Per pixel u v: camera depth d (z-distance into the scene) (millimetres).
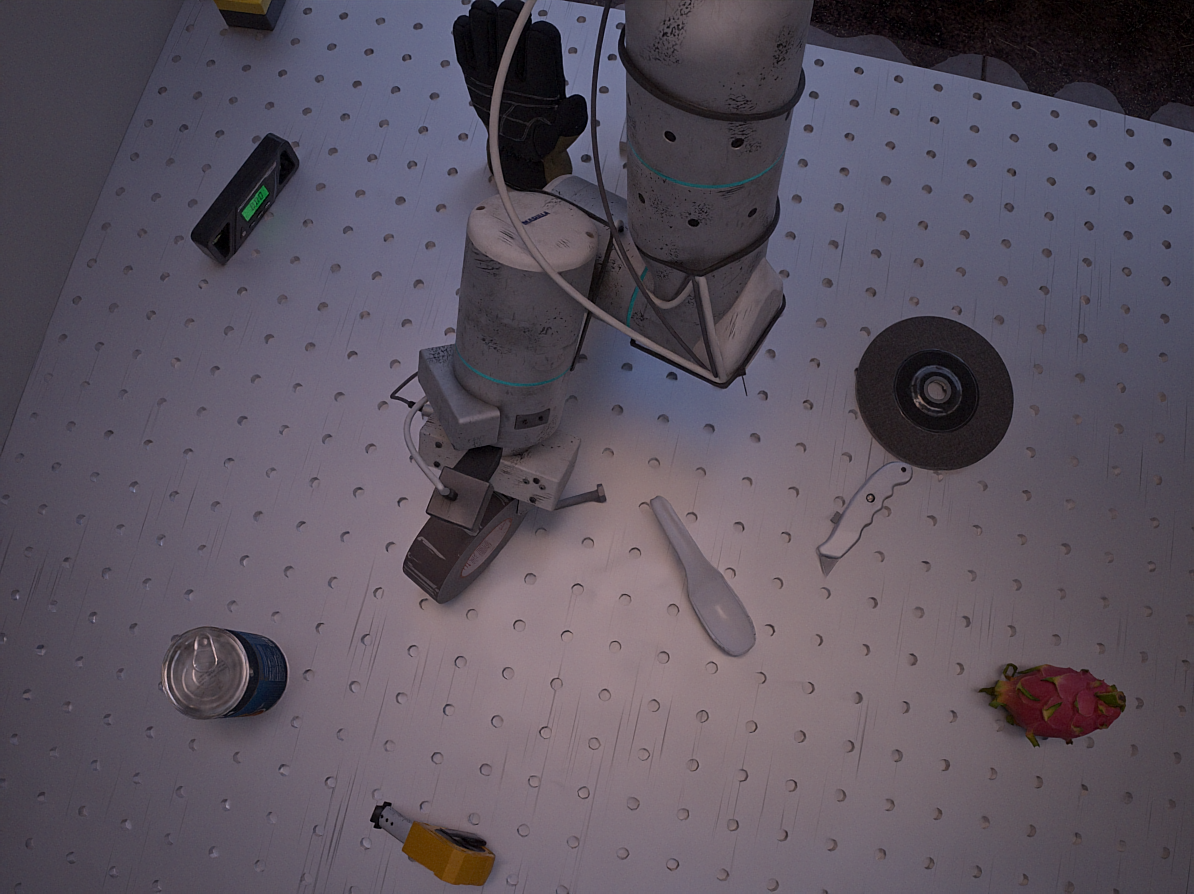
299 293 1052
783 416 1008
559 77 885
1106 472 988
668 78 494
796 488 990
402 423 1011
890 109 1106
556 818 906
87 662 948
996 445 989
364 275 1057
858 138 1095
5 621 960
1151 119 2013
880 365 1014
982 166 1084
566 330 701
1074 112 1104
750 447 1000
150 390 1025
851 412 1021
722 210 579
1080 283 1045
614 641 958
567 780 915
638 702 934
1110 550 966
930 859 900
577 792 912
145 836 903
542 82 888
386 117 1110
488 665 945
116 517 988
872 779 911
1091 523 973
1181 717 919
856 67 1121
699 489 989
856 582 962
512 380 716
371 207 1079
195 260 1065
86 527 986
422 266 1058
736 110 504
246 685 832
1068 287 1044
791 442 1001
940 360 1014
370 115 1111
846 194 1076
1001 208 1070
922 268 1051
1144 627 944
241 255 1066
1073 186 1077
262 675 870
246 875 893
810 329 1033
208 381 1027
